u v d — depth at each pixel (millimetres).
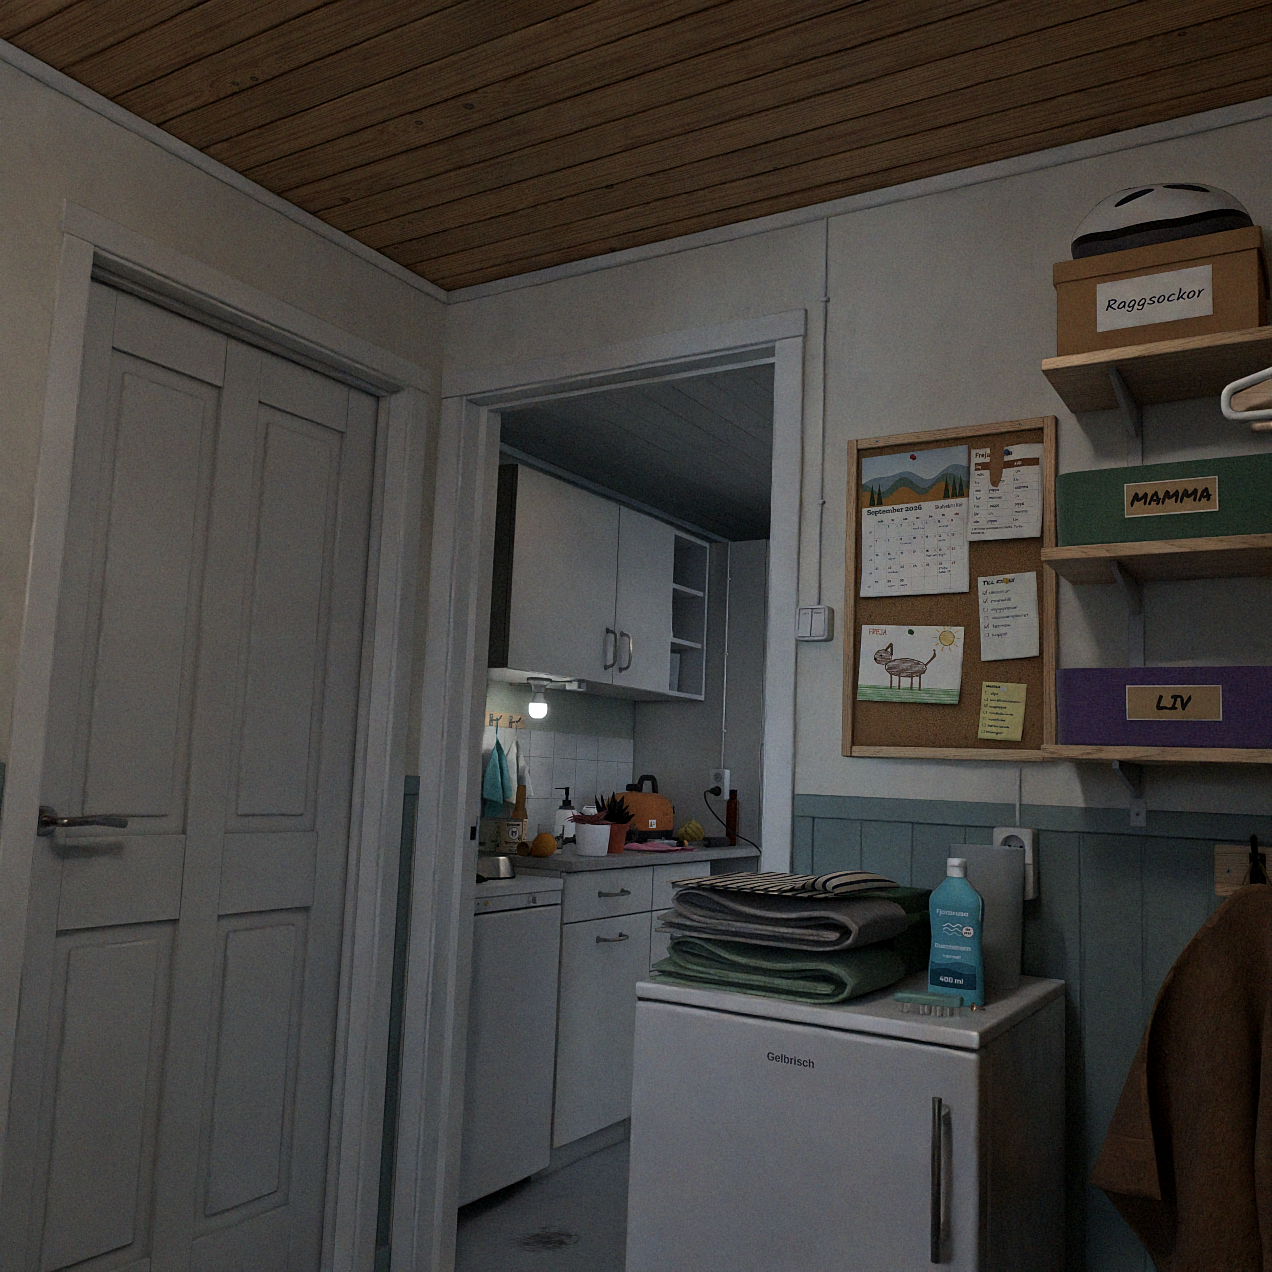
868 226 2277
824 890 1649
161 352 2243
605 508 4044
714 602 4702
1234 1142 1673
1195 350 1708
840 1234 1505
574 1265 2746
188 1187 2245
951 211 2191
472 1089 2957
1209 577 1862
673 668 4740
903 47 1832
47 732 2026
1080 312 1814
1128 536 1726
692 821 4375
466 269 2712
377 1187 2550
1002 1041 1540
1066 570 1852
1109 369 1792
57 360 1963
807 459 2286
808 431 2292
